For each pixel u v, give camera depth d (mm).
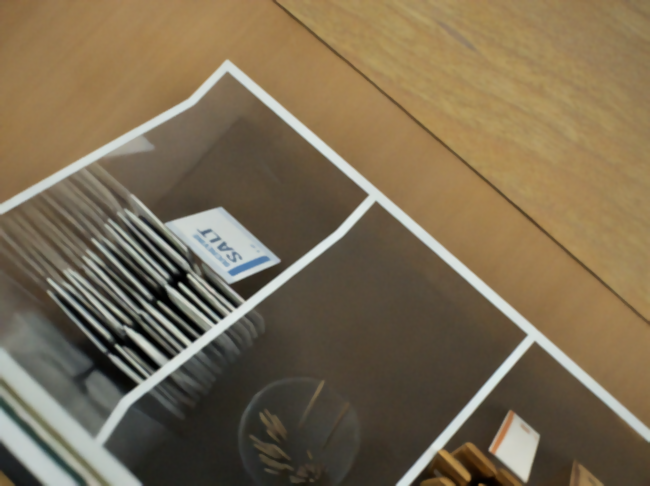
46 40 517
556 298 490
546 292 490
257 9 518
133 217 447
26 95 512
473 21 514
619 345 485
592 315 488
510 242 495
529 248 494
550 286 491
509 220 497
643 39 511
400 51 511
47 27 518
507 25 513
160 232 463
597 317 488
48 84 513
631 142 501
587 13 514
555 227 494
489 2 515
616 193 497
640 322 487
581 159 500
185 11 518
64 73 513
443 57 510
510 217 497
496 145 502
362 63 511
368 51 512
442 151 503
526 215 497
